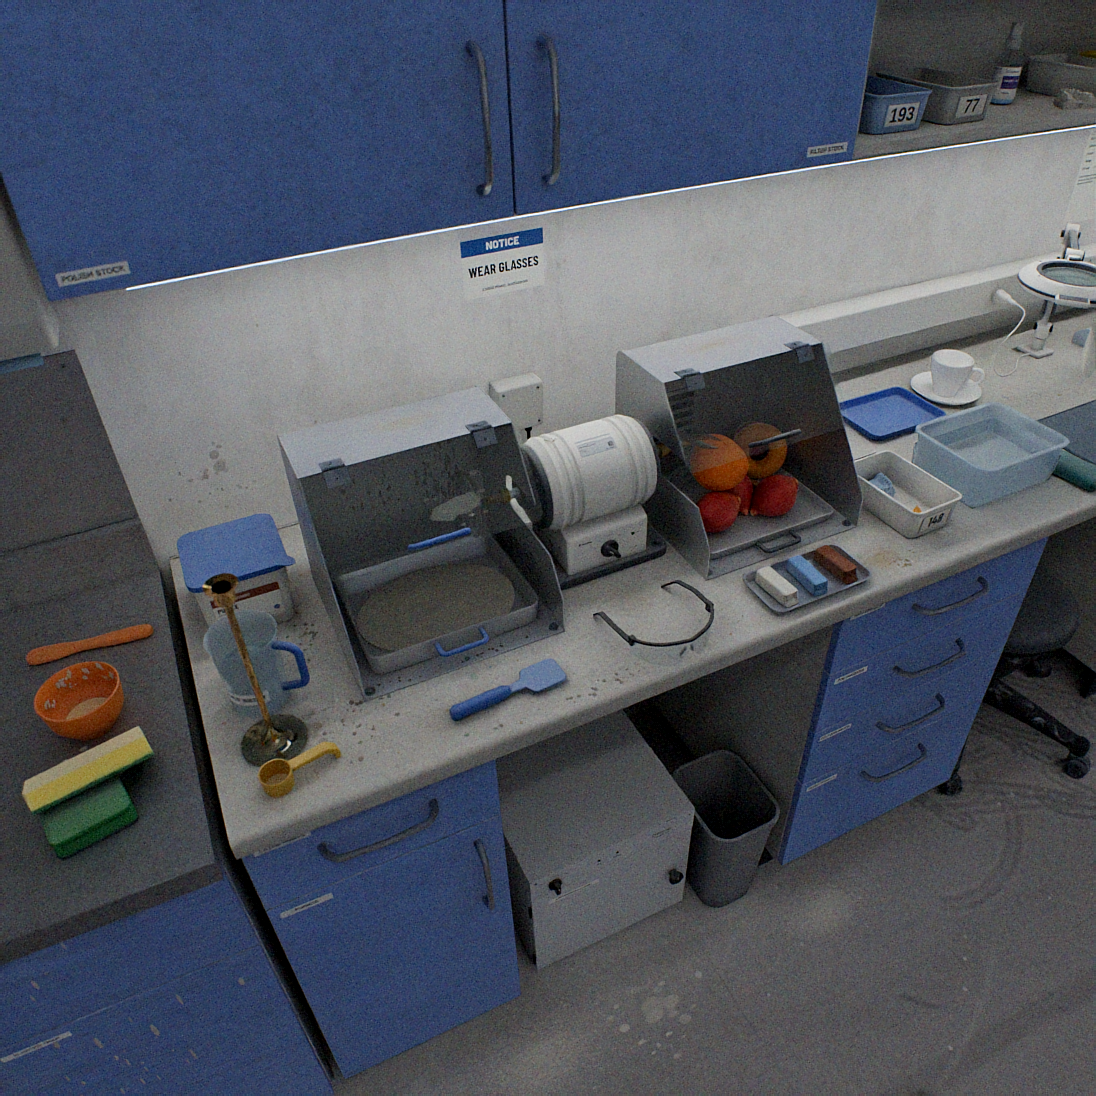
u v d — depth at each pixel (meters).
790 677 1.611
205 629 1.344
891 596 1.394
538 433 1.695
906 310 1.853
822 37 1.149
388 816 1.179
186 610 1.381
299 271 1.322
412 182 1.021
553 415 1.687
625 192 1.151
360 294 1.384
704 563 1.389
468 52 0.967
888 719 1.696
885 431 1.756
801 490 1.574
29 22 0.780
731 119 1.159
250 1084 1.377
